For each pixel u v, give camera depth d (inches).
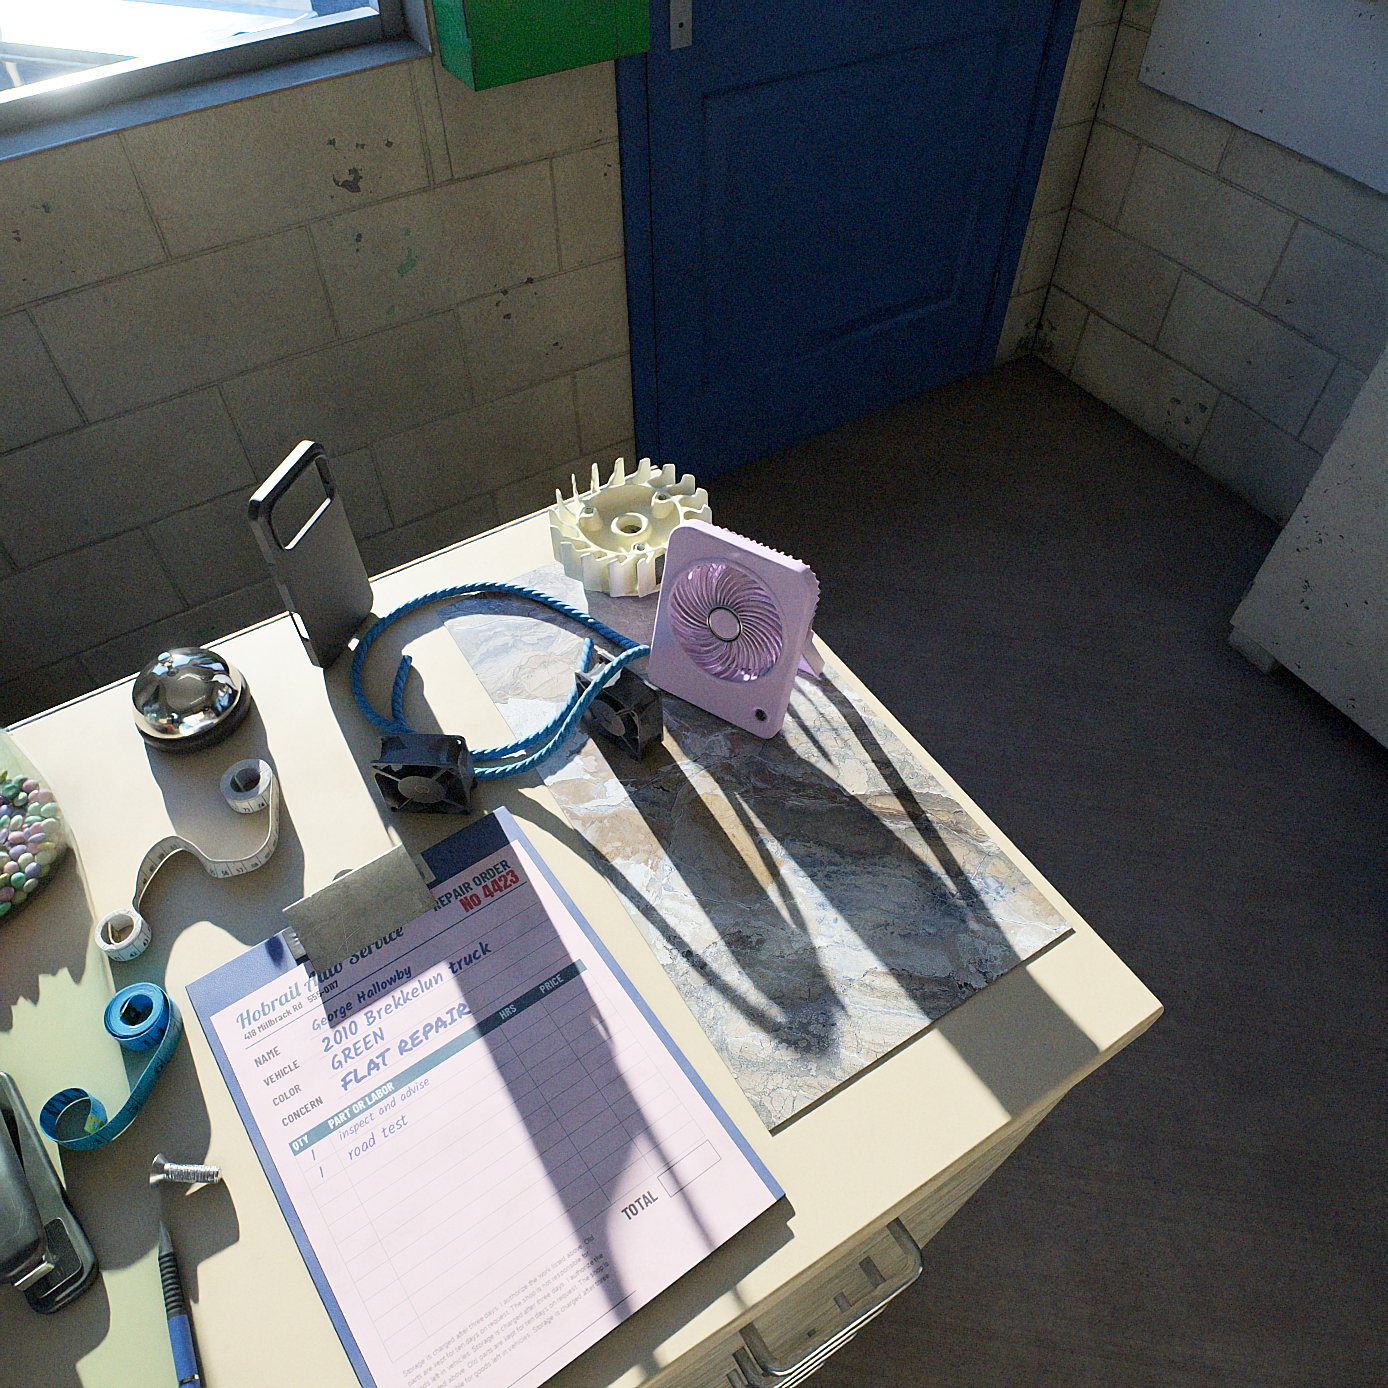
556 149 63.39
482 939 25.10
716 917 25.60
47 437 58.40
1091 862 67.39
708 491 91.56
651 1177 21.56
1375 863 66.98
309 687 30.49
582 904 25.90
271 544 26.63
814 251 80.74
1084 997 24.19
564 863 26.65
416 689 30.41
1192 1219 53.37
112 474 62.06
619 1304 20.01
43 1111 21.94
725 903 25.84
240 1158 21.97
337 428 68.54
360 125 56.21
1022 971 24.63
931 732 74.34
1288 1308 50.46
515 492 80.91
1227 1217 53.37
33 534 61.79
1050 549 86.54
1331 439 80.61
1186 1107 57.16
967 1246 52.82
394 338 66.33
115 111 51.44
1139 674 77.68
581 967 24.62
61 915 25.71
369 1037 23.53
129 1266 20.55
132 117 50.83
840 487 91.80
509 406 74.98
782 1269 20.57
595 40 55.03
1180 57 77.08
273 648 31.50
